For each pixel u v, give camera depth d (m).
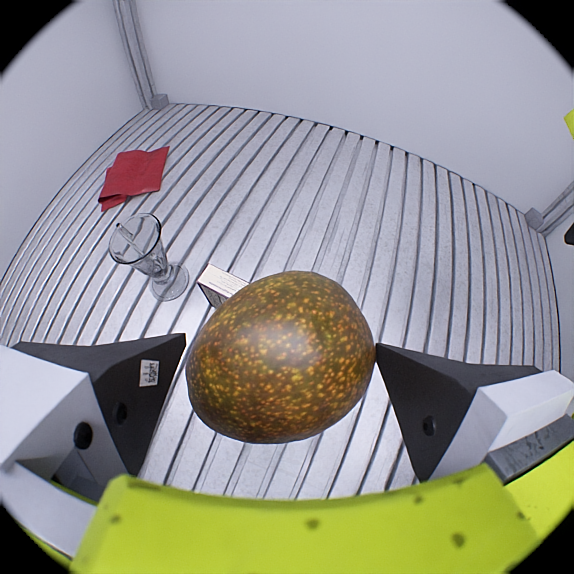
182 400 0.280
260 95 0.495
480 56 0.233
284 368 0.077
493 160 0.404
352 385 0.085
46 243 0.363
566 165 0.287
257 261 0.362
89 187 0.427
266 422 0.080
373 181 0.444
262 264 0.374
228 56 0.410
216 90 0.505
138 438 0.055
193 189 0.416
